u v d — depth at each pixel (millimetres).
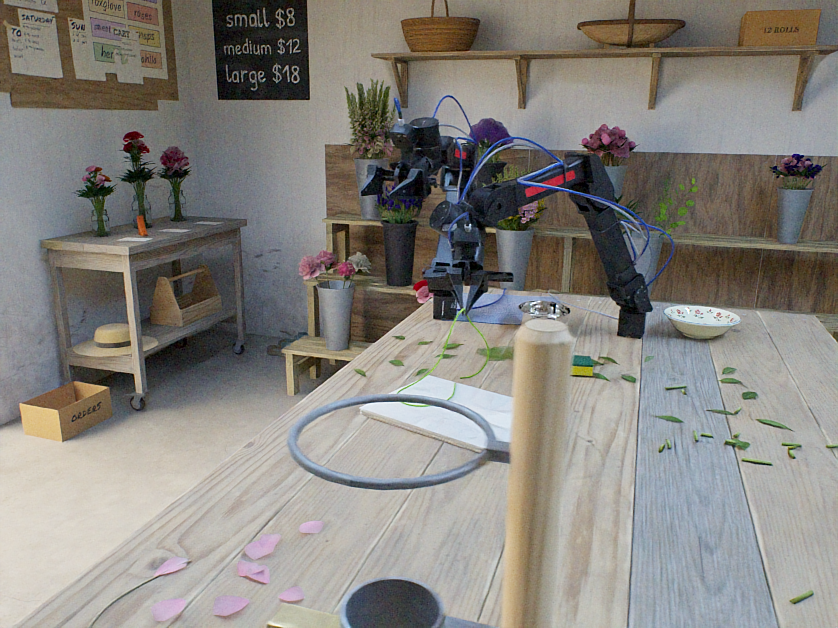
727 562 793
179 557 783
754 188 3511
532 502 378
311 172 4231
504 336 1620
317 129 4149
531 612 396
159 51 4006
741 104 3440
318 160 4198
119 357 3352
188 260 4469
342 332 3533
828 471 1005
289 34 4047
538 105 3732
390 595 476
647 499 924
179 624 685
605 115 3643
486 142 3500
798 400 1264
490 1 3673
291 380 3600
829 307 3544
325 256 3586
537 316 1639
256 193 4382
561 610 712
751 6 3323
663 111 3554
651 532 850
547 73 3678
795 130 3398
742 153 3493
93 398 3219
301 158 4228
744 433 1126
